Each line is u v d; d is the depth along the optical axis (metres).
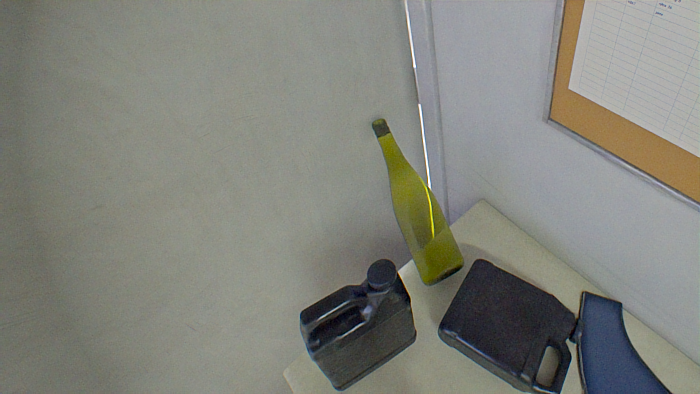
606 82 0.478
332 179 0.745
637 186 0.539
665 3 0.388
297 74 0.602
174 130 0.504
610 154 0.525
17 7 0.392
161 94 0.477
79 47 0.418
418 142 0.894
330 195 0.759
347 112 0.705
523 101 0.616
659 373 0.613
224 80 0.525
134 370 0.622
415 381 0.598
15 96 0.414
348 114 0.709
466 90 0.706
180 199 0.546
